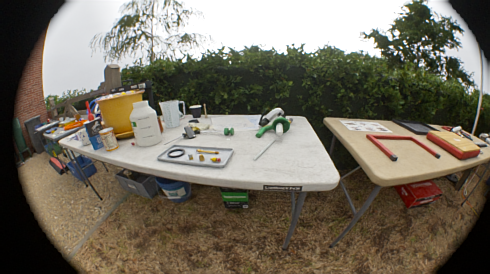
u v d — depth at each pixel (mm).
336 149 1355
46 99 41678
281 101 1265
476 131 866
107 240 531
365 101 1160
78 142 587
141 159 475
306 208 1054
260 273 541
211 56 1058
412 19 5708
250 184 394
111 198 964
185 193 1091
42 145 1390
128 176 1113
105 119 565
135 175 1300
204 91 1303
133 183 1016
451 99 877
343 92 1055
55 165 1061
